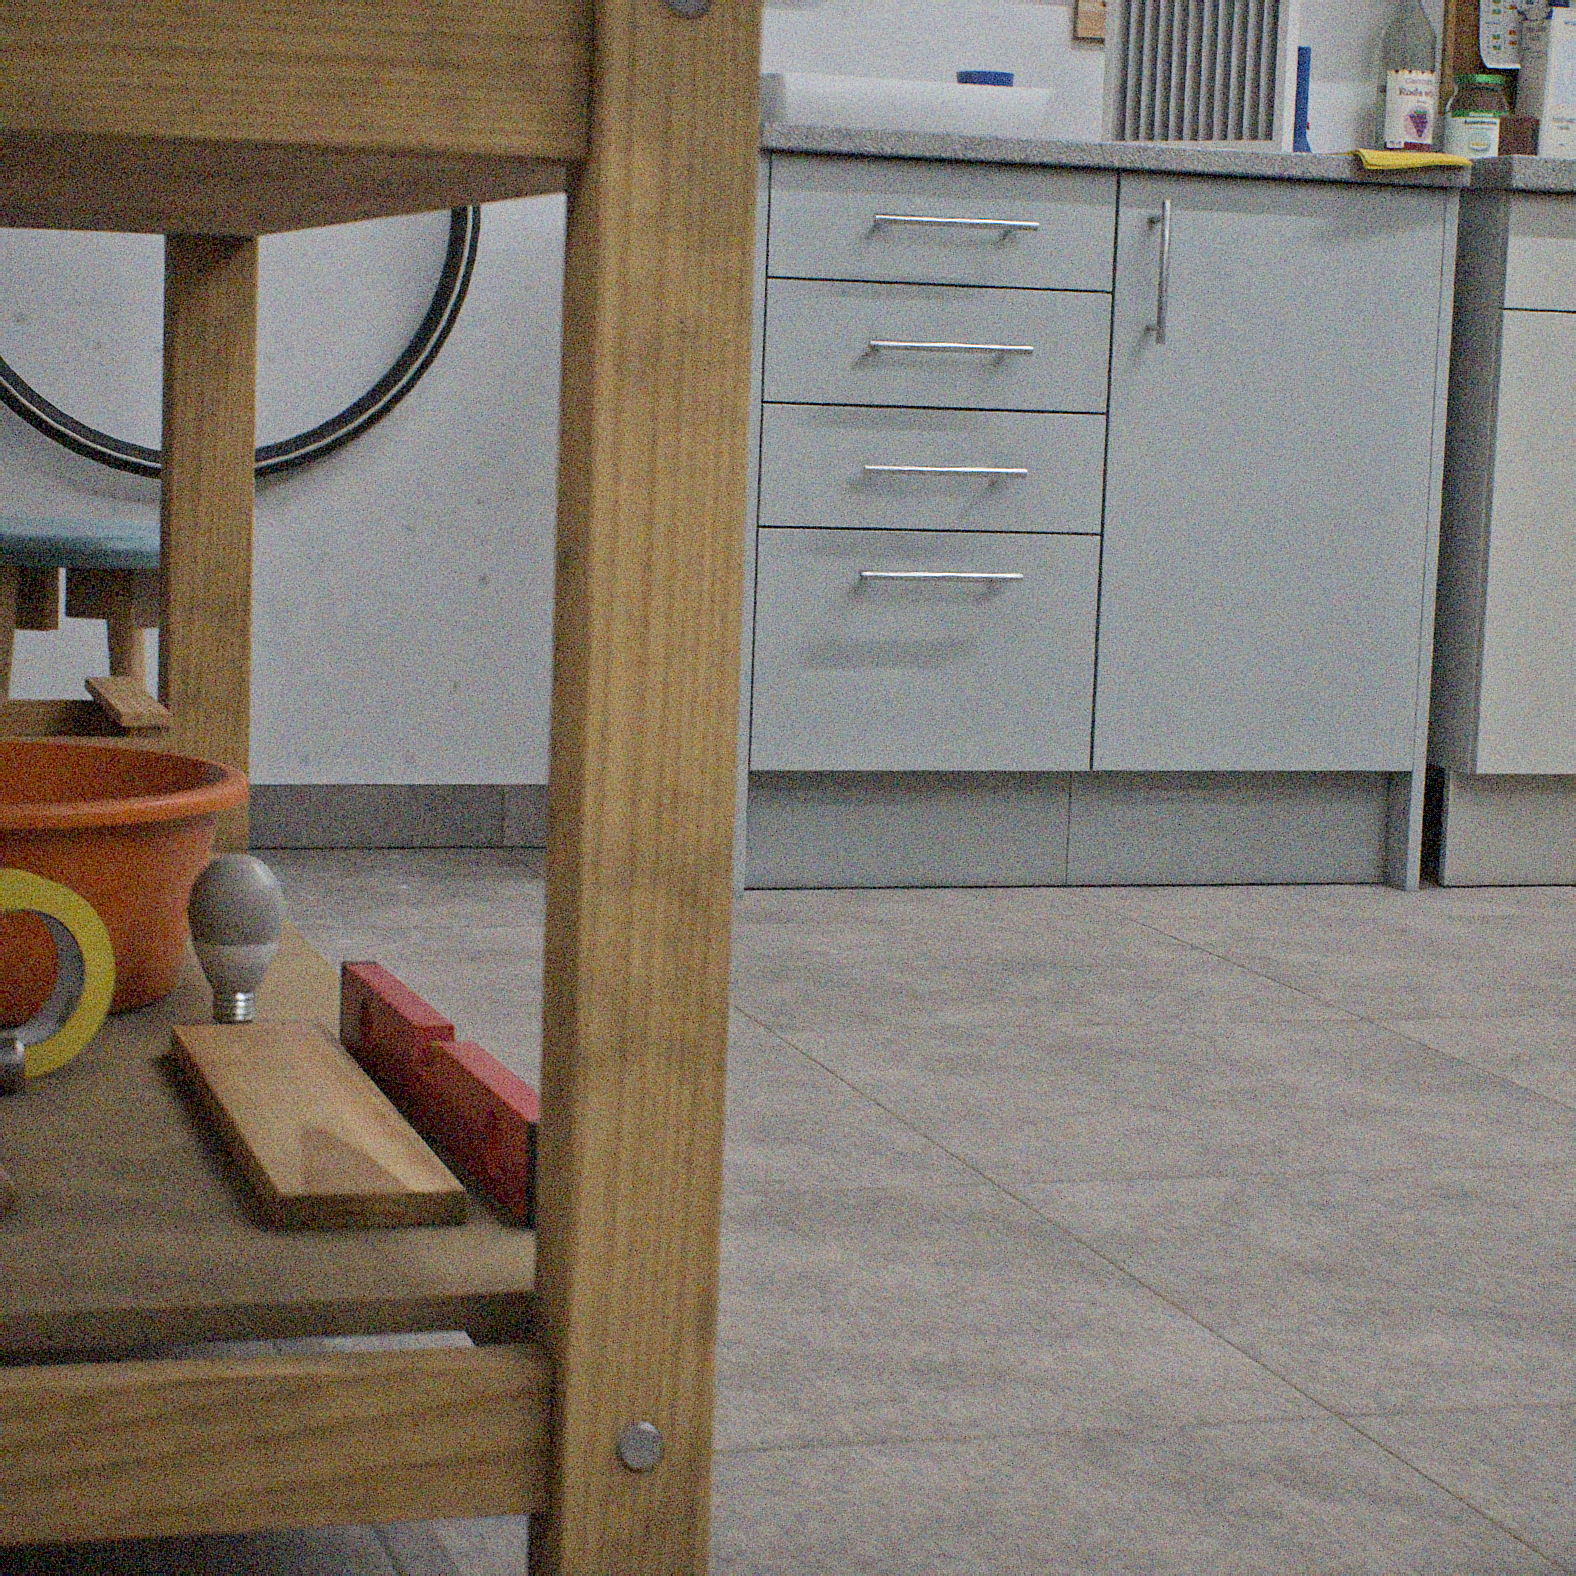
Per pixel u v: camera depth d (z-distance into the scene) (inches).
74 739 99.02
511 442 175.88
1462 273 174.55
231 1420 59.40
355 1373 59.92
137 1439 58.97
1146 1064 128.96
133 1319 60.65
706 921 59.85
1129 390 166.82
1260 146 168.44
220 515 112.84
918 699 165.76
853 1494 79.05
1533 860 177.81
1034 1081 125.16
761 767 163.97
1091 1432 84.30
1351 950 156.14
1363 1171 113.12
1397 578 172.10
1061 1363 89.98
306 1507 59.97
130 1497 59.07
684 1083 60.11
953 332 163.94
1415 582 172.41
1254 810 174.30
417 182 68.84
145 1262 63.53
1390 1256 102.18
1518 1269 101.21
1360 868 176.38
